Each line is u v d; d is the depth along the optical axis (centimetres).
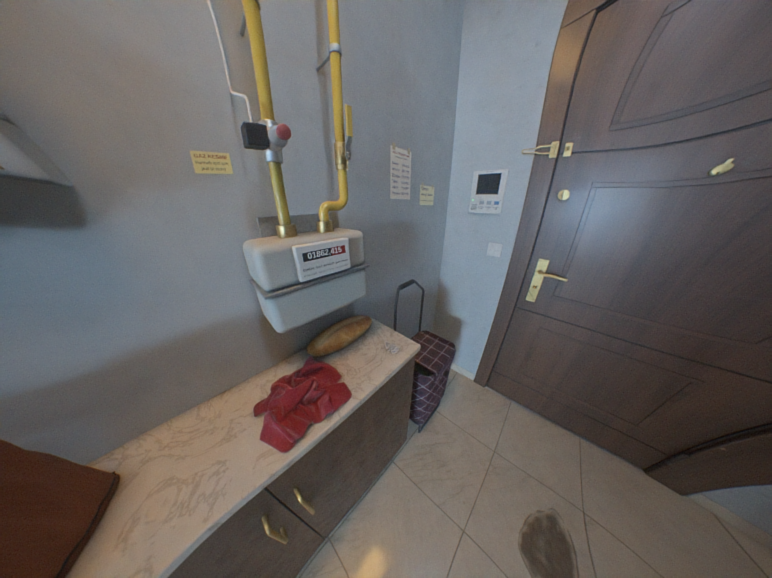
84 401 29.9
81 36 22.4
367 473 74.1
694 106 49.6
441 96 84.3
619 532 67.3
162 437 36.8
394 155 73.9
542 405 114.5
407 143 77.3
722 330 57.5
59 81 22.1
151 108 27.0
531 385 116.4
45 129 22.1
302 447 38.3
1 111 20.9
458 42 81.4
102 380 30.9
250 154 40.4
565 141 71.8
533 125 77.3
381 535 70.1
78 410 29.8
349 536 69.6
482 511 76.2
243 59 33.3
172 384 40.2
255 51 28.2
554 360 102.5
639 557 63.1
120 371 32.5
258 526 35.2
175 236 34.8
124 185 27.4
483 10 72.8
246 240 45.5
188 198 34.6
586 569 60.3
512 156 87.5
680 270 59.7
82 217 25.2
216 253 41.3
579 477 83.8
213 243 40.4
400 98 67.1
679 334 64.0
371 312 92.4
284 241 39.5
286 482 38.4
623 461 87.8
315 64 43.3
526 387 119.3
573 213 78.4
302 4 36.7
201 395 45.8
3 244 22.3
